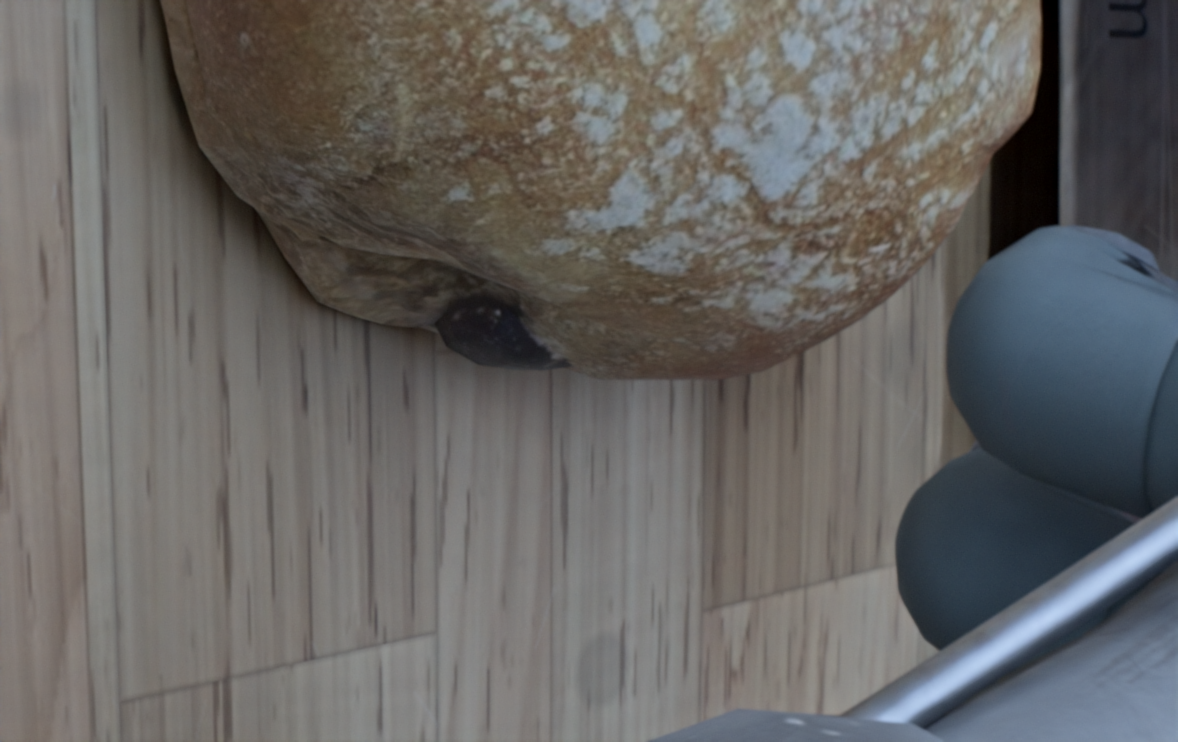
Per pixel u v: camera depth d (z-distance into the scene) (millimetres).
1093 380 155
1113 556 99
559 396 296
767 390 316
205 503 269
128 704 268
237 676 275
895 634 337
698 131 228
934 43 232
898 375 330
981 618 177
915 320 330
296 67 232
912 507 183
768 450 317
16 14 248
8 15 247
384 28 226
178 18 248
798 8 223
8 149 250
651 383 304
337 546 280
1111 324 154
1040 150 341
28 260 253
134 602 266
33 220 253
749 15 223
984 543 176
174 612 269
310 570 279
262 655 277
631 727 311
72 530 261
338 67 230
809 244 243
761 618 321
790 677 326
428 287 263
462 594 292
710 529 313
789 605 324
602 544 303
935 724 98
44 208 253
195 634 271
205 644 272
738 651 320
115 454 262
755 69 225
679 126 227
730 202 234
